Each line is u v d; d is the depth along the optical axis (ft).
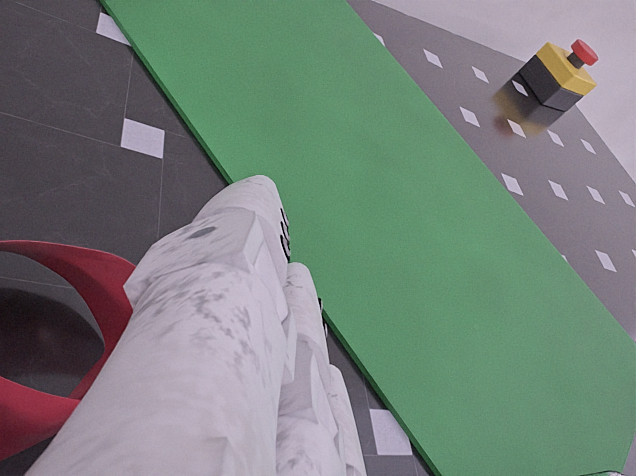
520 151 1.853
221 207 0.204
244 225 0.167
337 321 0.900
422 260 1.136
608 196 2.092
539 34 2.830
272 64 1.264
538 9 2.653
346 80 1.422
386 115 1.431
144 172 0.877
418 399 0.898
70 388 0.625
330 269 0.965
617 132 4.270
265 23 1.361
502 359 1.089
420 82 1.723
